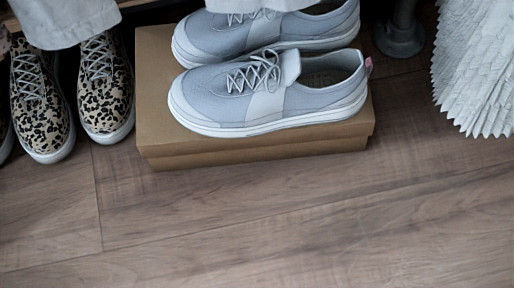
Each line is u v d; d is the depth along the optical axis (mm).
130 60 1155
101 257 1012
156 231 1026
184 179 1060
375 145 1070
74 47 1172
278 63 882
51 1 503
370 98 979
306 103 912
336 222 1020
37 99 1055
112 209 1043
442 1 1070
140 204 1045
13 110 1050
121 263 1007
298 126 961
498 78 851
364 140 1031
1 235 1032
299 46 996
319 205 1032
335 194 1039
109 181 1063
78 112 1117
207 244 1014
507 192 1028
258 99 897
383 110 1095
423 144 1067
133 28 1183
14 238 1030
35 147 1035
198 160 1039
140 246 1017
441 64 990
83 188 1060
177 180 1059
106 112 1043
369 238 1007
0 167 1081
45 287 995
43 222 1039
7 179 1072
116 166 1074
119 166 1073
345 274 986
